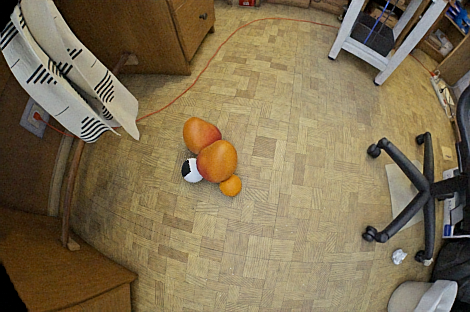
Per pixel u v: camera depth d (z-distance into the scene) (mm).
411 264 510
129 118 373
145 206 529
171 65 654
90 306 148
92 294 188
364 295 469
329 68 799
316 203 586
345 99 743
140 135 611
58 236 297
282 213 568
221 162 458
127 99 348
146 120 634
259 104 693
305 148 649
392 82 834
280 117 682
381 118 733
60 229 351
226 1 971
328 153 650
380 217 581
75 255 289
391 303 424
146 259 464
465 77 794
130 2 332
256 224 550
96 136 263
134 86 685
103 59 582
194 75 721
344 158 649
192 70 730
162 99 671
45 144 362
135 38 492
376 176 636
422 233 560
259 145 638
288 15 943
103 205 501
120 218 498
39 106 298
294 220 563
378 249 537
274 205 574
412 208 478
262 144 640
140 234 492
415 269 499
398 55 579
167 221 522
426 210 494
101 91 261
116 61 610
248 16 905
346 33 641
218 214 550
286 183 602
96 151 567
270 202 577
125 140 598
